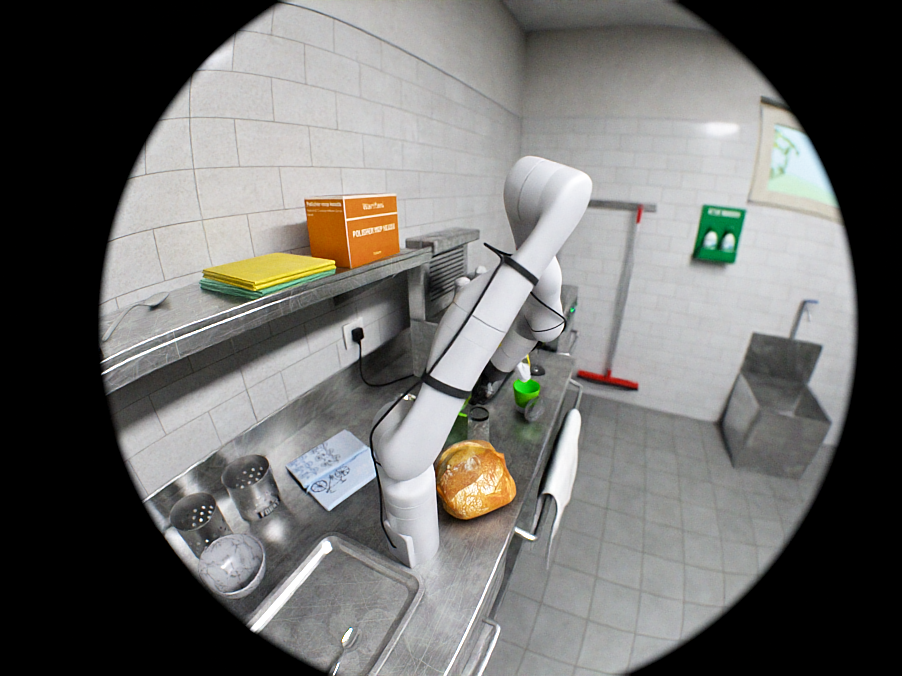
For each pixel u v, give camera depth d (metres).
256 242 0.712
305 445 0.861
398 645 0.453
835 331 1.759
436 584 0.553
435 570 0.577
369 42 0.866
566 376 1.221
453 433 0.929
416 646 0.454
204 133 0.551
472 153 1.590
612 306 2.345
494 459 0.729
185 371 0.610
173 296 0.526
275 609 0.475
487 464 0.707
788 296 1.843
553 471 0.880
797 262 1.758
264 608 0.463
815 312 1.792
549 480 0.855
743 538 1.440
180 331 0.381
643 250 2.131
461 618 0.500
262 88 0.633
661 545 1.464
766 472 1.805
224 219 0.634
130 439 0.507
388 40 0.923
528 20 1.758
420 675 0.410
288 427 0.876
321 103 0.782
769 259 1.827
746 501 1.653
